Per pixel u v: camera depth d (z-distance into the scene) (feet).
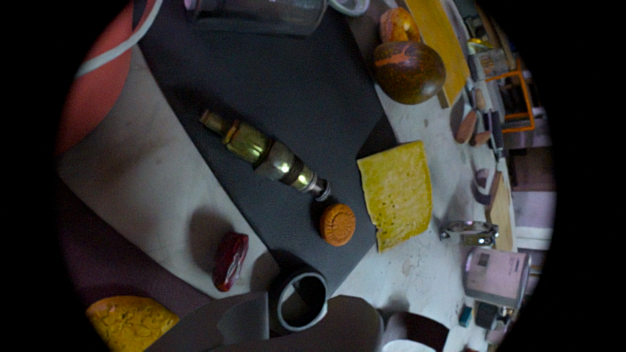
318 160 0.758
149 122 0.488
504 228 2.031
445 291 1.319
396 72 0.766
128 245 0.459
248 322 0.360
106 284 0.427
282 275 0.651
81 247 0.402
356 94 0.866
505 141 11.198
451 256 1.356
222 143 0.540
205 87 0.555
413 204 0.952
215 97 0.571
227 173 0.588
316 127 0.754
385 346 0.972
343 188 0.821
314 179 0.636
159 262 0.496
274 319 0.613
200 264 0.549
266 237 0.648
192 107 0.539
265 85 0.651
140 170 0.478
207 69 0.554
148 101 0.486
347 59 0.845
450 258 1.347
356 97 0.865
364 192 0.884
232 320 0.319
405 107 1.066
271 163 0.545
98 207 0.429
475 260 1.484
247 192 0.618
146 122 0.485
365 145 0.889
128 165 0.464
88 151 0.418
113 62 0.317
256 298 0.389
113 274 0.438
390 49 0.792
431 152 1.204
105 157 0.438
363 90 0.890
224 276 0.518
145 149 0.484
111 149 0.445
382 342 0.242
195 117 0.544
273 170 0.564
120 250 0.449
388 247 0.934
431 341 0.996
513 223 2.526
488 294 1.357
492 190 1.883
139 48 0.468
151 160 0.492
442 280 1.288
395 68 0.766
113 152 0.447
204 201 0.558
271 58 0.662
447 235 1.231
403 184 0.922
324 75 0.776
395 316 0.980
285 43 0.690
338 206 0.750
